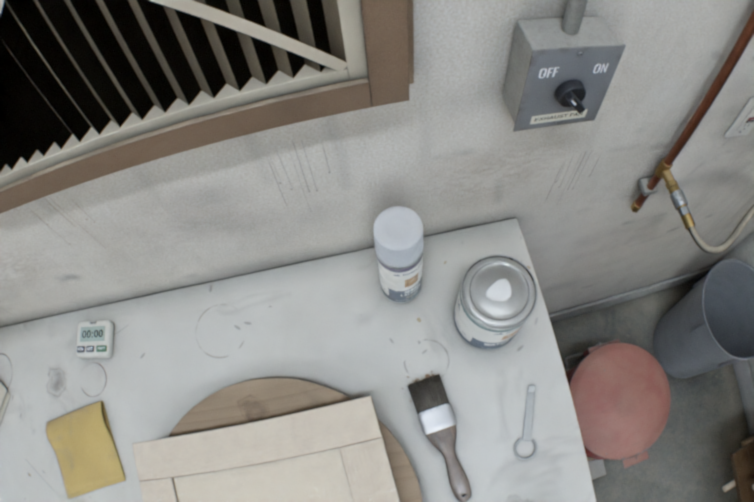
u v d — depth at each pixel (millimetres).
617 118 633
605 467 1453
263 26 374
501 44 475
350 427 628
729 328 1453
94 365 779
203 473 611
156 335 799
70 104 380
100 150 418
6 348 794
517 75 482
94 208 568
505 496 674
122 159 436
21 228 555
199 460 613
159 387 762
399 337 783
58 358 785
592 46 421
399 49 398
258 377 765
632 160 752
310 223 734
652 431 1110
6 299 720
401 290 750
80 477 690
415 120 568
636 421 1118
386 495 589
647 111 627
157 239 676
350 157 608
